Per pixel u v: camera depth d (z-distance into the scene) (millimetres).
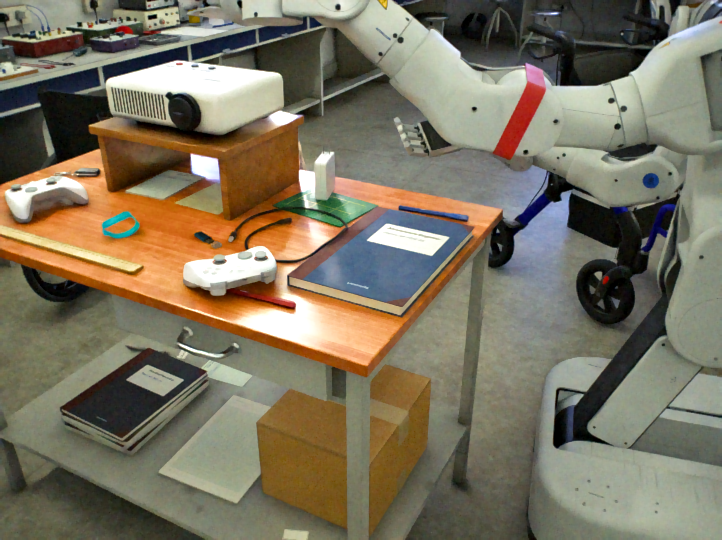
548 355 2248
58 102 2117
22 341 2316
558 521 1239
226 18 983
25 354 2249
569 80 2276
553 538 1263
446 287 1246
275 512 1414
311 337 993
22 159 2955
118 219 1268
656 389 1255
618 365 1317
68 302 2543
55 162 2237
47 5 3298
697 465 1291
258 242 1272
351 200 1445
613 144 849
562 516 1227
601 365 1567
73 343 2306
